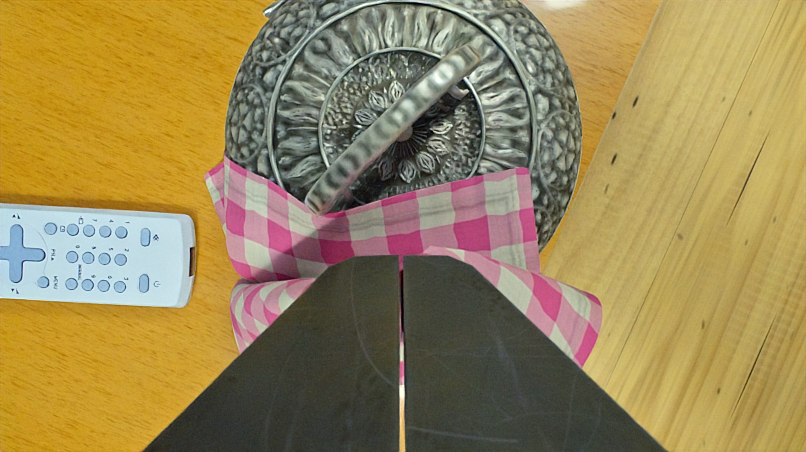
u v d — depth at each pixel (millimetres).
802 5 317
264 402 74
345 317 94
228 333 329
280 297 182
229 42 320
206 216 325
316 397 75
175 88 321
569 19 316
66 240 305
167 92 322
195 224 325
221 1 318
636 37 316
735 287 326
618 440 68
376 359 83
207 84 321
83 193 325
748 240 324
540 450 66
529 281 167
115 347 330
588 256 326
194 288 327
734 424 330
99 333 330
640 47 316
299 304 98
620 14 315
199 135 323
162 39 320
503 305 97
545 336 88
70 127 324
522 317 94
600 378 330
